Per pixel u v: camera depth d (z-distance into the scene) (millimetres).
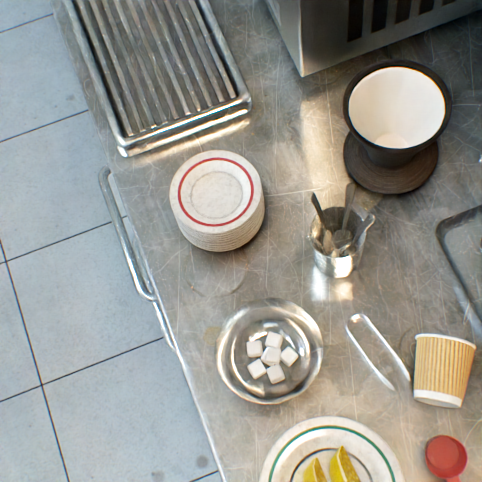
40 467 1860
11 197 2113
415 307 1010
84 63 1178
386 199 1065
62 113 2193
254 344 991
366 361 991
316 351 970
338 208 994
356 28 1055
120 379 1918
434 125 996
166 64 1129
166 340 1358
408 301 1014
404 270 1029
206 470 1828
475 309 998
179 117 1099
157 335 1949
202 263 1053
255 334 1005
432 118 1006
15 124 2191
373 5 1028
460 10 1106
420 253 1035
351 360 993
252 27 1178
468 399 966
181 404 1885
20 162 2149
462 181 1066
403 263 1032
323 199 1072
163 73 1156
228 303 1031
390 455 934
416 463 944
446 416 960
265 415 977
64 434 1882
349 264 993
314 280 1033
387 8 1045
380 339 999
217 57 1127
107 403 1900
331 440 950
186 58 1162
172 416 1877
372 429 962
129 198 1095
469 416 959
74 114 2190
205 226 1001
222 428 975
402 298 1016
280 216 1068
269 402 942
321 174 1086
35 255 2049
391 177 1058
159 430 1868
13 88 2233
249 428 973
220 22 1186
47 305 1999
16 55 2271
